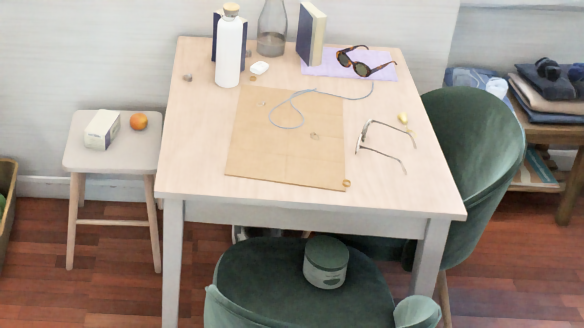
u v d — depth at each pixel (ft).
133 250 8.304
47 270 8.027
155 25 7.922
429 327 4.627
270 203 5.580
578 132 8.038
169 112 6.606
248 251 6.286
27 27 8.029
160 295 7.726
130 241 8.430
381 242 6.429
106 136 7.586
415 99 6.826
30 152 8.829
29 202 9.014
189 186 5.694
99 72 8.243
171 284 6.189
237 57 6.856
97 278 7.930
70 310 7.543
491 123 6.779
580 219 8.809
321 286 5.926
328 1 7.667
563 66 8.474
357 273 6.075
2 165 8.672
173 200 5.761
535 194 9.211
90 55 8.146
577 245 8.421
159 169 5.879
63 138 8.702
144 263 8.129
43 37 8.075
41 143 8.756
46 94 8.424
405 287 7.846
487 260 8.203
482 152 6.797
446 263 6.378
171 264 6.082
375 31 7.797
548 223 8.743
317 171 5.849
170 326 6.427
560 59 8.926
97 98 8.408
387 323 5.620
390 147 6.161
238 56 6.863
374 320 5.648
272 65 7.370
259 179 5.765
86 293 7.744
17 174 9.000
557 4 8.469
